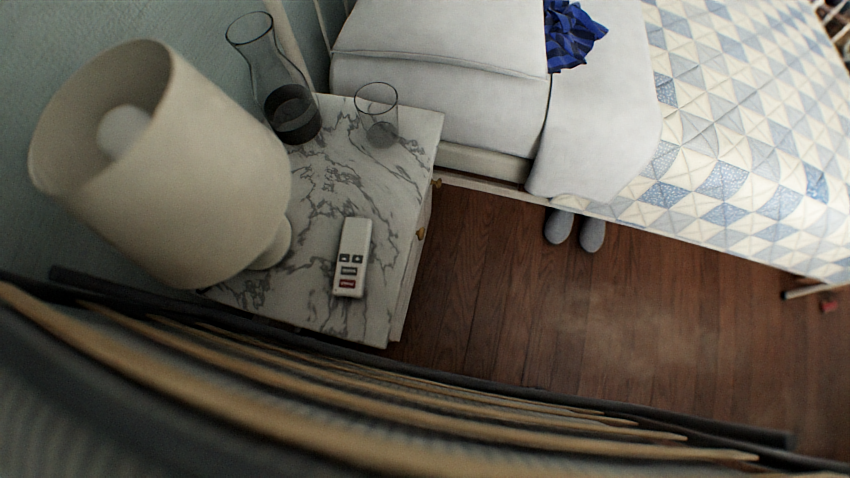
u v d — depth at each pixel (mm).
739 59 808
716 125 713
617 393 1125
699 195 784
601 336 1187
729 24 865
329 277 563
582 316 1209
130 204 231
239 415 157
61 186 247
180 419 151
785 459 222
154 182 235
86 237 359
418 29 625
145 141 214
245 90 638
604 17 798
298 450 168
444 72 727
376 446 172
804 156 706
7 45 193
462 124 804
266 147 364
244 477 90
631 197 879
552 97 711
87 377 102
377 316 546
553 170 825
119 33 325
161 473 88
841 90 825
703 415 1095
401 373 474
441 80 730
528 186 930
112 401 96
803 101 781
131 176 217
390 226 592
